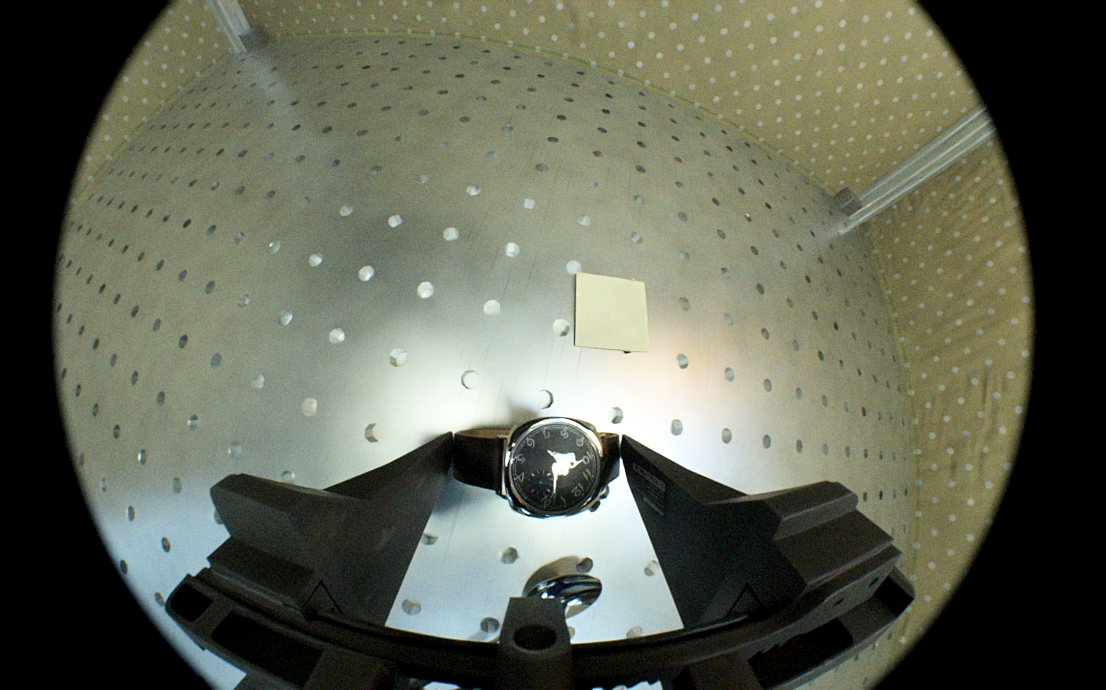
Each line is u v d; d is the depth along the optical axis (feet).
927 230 0.772
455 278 0.621
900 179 0.851
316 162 0.675
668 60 0.967
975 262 0.537
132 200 0.500
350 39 0.995
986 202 0.465
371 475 0.227
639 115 1.013
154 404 0.367
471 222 0.679
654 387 0.612
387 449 0.478
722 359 0.670
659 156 0.922
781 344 0.729
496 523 0.466
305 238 0.589
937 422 0.624
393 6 0.878
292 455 0.431
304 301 0.539
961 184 0.572
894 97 0.621
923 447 0.655
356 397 0.498
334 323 0.537
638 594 0.447
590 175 0.811
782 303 0.789
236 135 0.671
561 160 0.814
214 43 0.741
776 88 0.887
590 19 0.884
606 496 0.519
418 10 0.905
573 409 0.567
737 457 0.585
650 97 1.108
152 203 0.518
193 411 0.396
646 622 0.424
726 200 0.912
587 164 0.828
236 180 0.608
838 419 0.681
